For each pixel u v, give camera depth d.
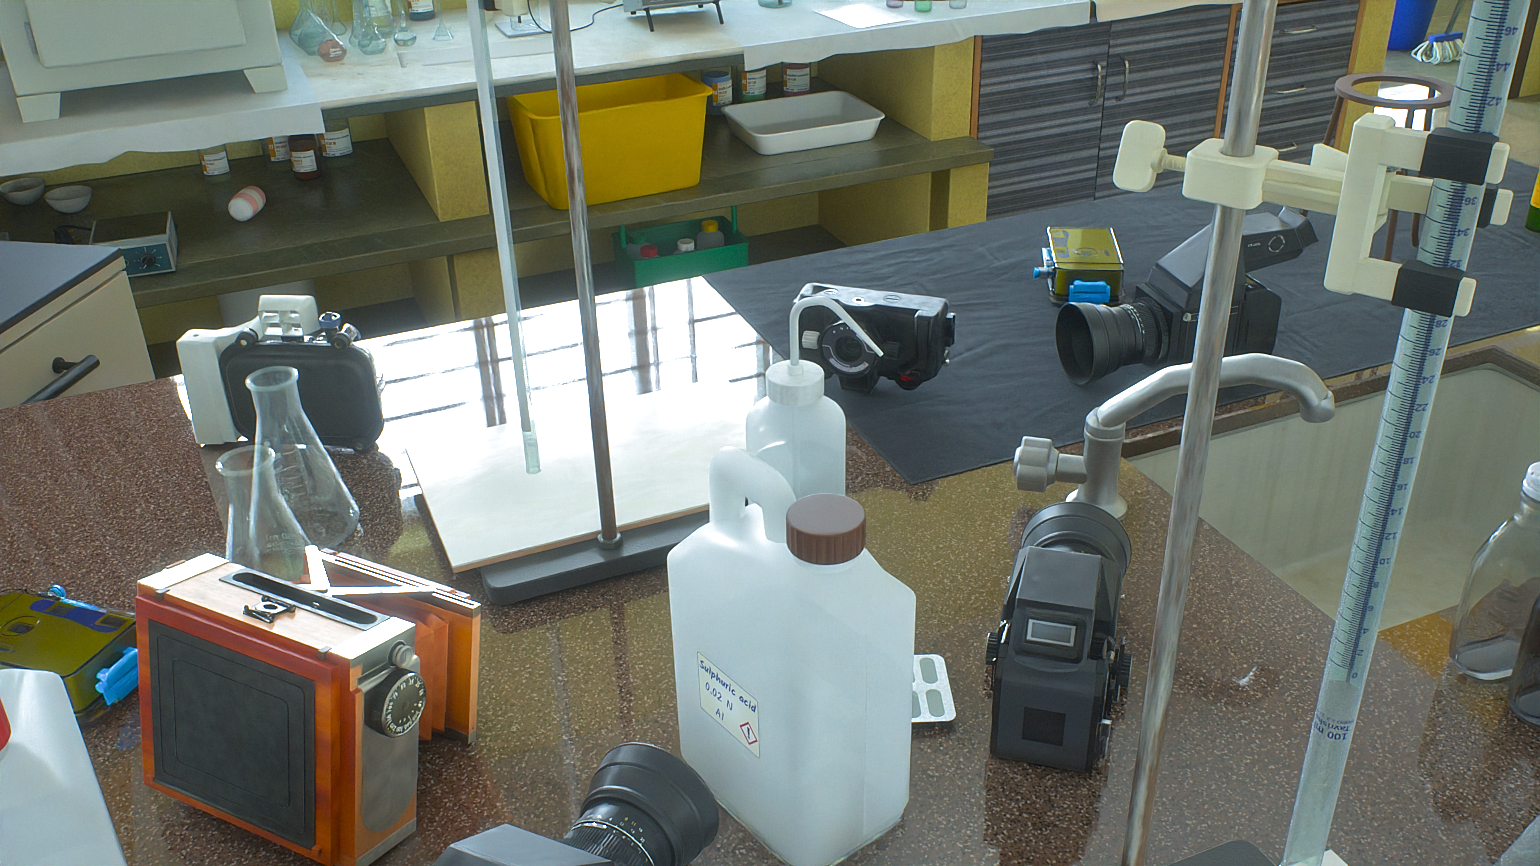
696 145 3.116
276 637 0.784
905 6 3.386
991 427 1.262
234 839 0.845
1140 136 0.560
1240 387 1.318
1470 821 0.833
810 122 3.573
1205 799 0.854
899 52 3.480
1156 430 1.253
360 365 1.211
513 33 3.208
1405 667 0.958
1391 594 1.389
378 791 0.803
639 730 0.922
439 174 2.976
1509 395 1.384
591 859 0.686
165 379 1.390
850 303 1.272
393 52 3.113
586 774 0.887
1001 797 0.860
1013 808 0.852
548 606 1.044
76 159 2.651
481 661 0.989
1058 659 0.792
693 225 3.800
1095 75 3.534
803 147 3.377
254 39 2.799
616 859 0.732
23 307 1.677
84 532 1.149
